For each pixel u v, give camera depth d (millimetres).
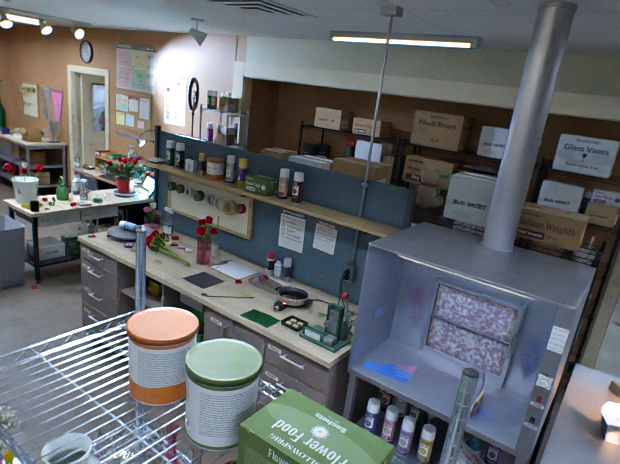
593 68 3358
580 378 2544
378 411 2423
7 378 3333
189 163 3604
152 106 6333
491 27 2780
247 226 3466
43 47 7717
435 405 2158
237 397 779
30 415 3018
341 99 5312
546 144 4172
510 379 2345
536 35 2060
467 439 2472
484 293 2347
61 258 4960
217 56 5476
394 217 2777
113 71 6709
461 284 2409
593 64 3353
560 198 3777
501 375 2319
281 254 3355
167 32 5906
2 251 4445
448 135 4203
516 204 2236
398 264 2522
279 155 3431
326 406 2470
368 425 2438
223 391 765
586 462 1915
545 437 3430
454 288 2384
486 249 2306
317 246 3151
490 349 2349
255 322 2660
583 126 3983
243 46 5220
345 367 2530
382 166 3004
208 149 3609
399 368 2420
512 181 2211
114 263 3415
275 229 3347
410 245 2215
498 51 3704
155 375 872
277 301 2954
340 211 2994
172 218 4019
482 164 4526
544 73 2060
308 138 5672
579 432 2096
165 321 916
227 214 3486
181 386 909
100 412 3120
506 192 2233
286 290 3017
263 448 699
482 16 2494
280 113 5856
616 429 2027
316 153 5173
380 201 2813
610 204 3602
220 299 2884
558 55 2042
